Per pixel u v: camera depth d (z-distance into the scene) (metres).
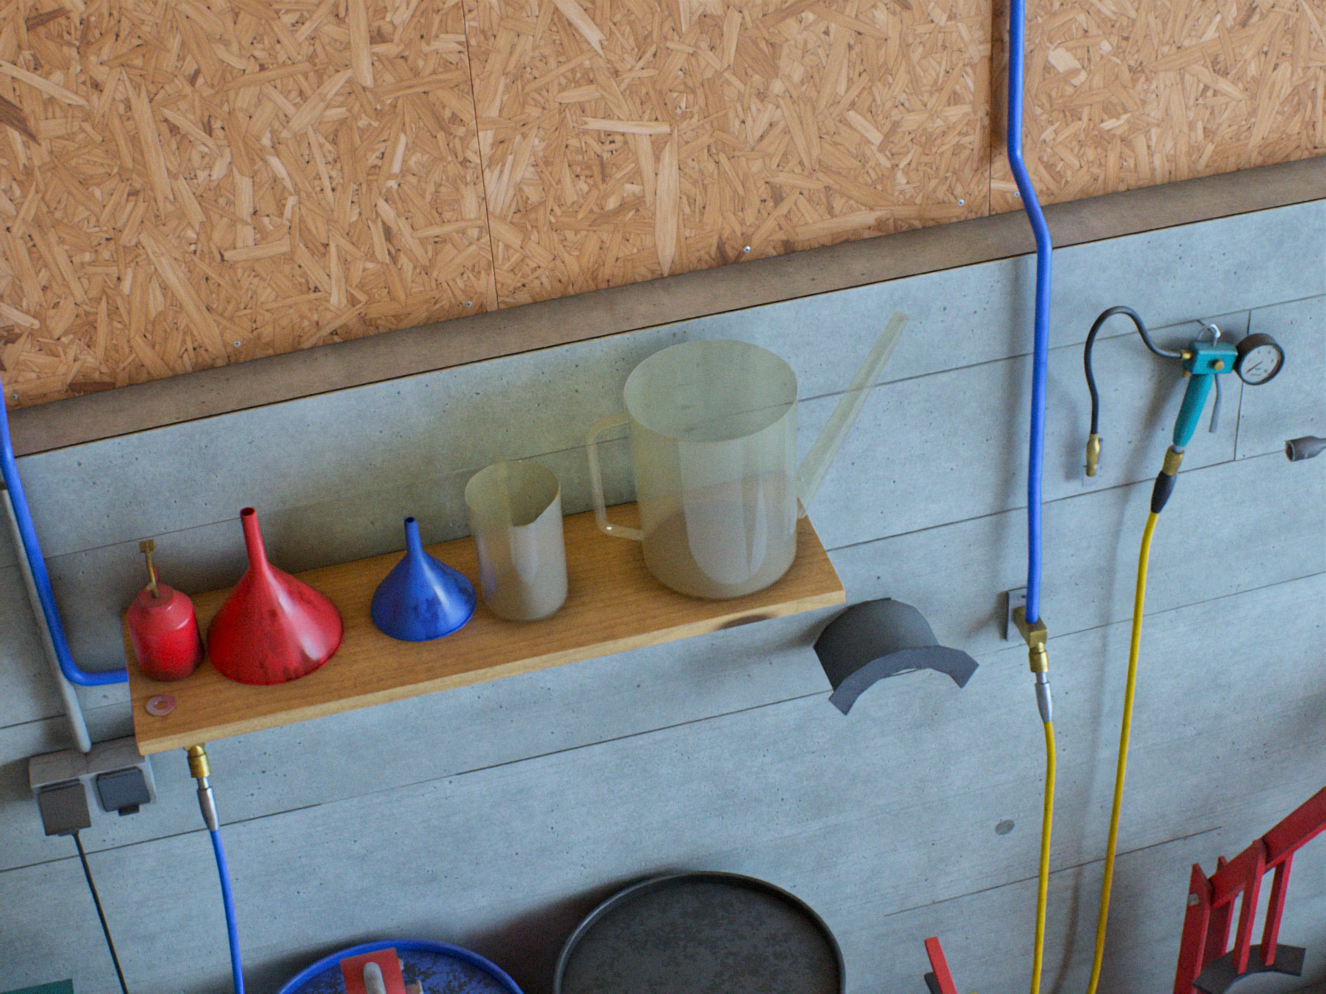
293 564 2.833
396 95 2.596
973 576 3.138
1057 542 3.141
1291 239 2.925
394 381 2.708
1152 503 3.096
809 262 2.848
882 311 2.829
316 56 2.541
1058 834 3.516
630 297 2.811
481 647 2.714
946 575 3.124
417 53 2.571
